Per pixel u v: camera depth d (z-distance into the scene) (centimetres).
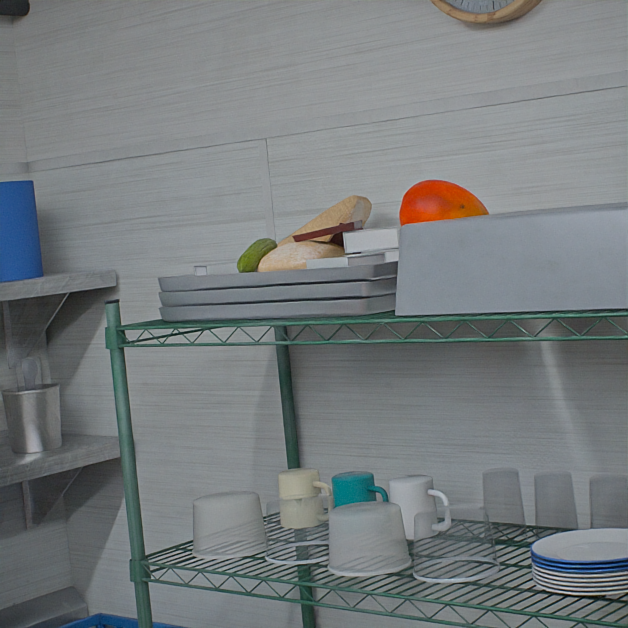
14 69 325.2
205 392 297.6
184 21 289.5
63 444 310.1
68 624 317.4
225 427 294.9
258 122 279.4
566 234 191.3
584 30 231.0
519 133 241.1
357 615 277.0
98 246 314.4
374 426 268.9
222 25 282.8
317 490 263.2
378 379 267.0
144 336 307.9
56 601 326.6
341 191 267.7
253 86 279.2
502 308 198.1
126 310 310.7
